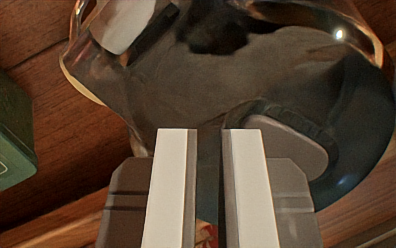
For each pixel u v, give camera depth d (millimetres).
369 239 509
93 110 484
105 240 82
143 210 89
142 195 91
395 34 478
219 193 105
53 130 491
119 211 88
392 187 481
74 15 189
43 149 504
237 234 75
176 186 86
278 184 92
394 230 530
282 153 159
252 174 88
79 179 534
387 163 457
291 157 160
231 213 80
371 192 480
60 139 499
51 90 464
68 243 460
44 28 427
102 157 520
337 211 489
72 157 515
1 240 470
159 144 98
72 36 178
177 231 77
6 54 436
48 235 452
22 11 415
